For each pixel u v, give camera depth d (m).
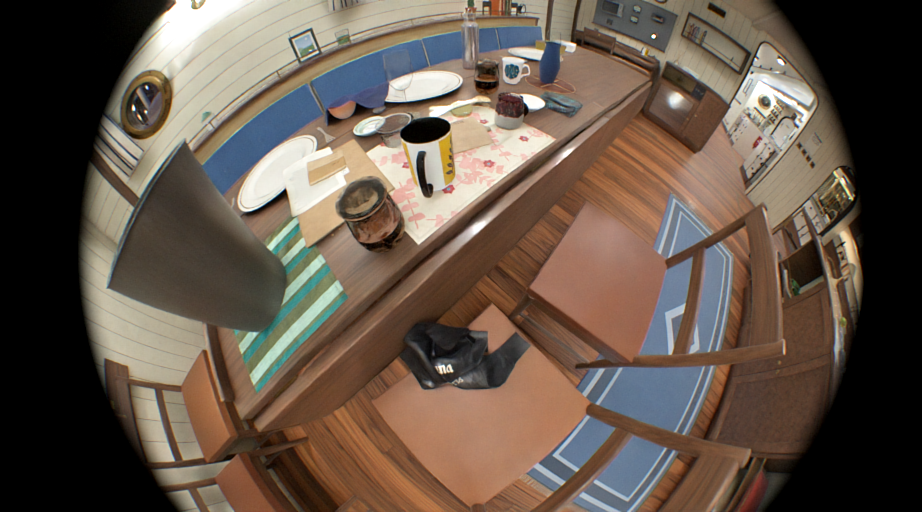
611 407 0.768
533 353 0.511
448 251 0.386
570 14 1.742
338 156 0.474
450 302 0.575
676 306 0.975
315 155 0.473
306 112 0.766
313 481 0.556
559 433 0.407
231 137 0.543
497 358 0.485
